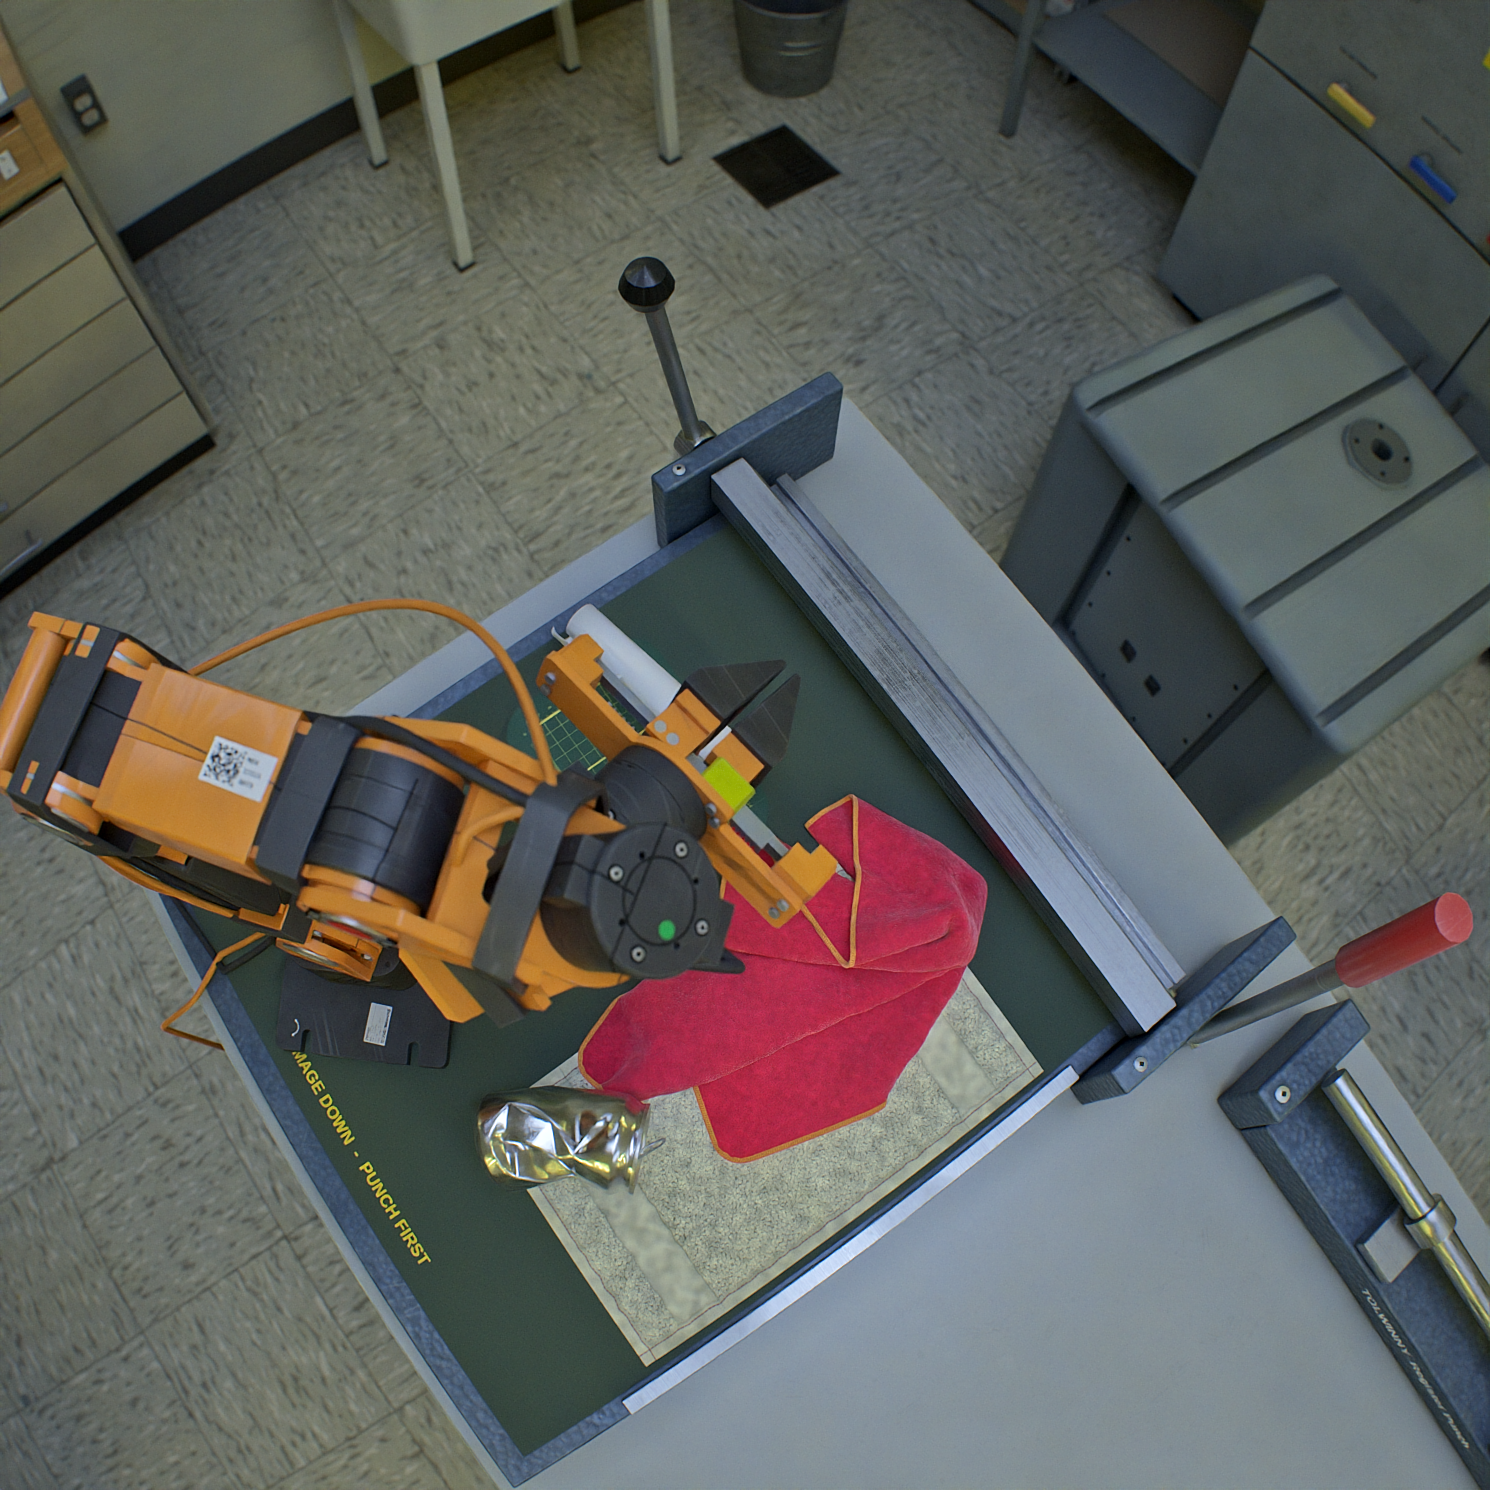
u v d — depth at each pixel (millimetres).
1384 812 1821
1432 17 1207
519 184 2245
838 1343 760
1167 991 758
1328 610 1304
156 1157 1645
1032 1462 729
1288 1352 748
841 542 907
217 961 796
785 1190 759
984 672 915
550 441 2034
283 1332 1567
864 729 865
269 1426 1520
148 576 1959
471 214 2219
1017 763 851
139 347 1664
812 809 846
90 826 454
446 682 912
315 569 1957
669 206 2219
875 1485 727
